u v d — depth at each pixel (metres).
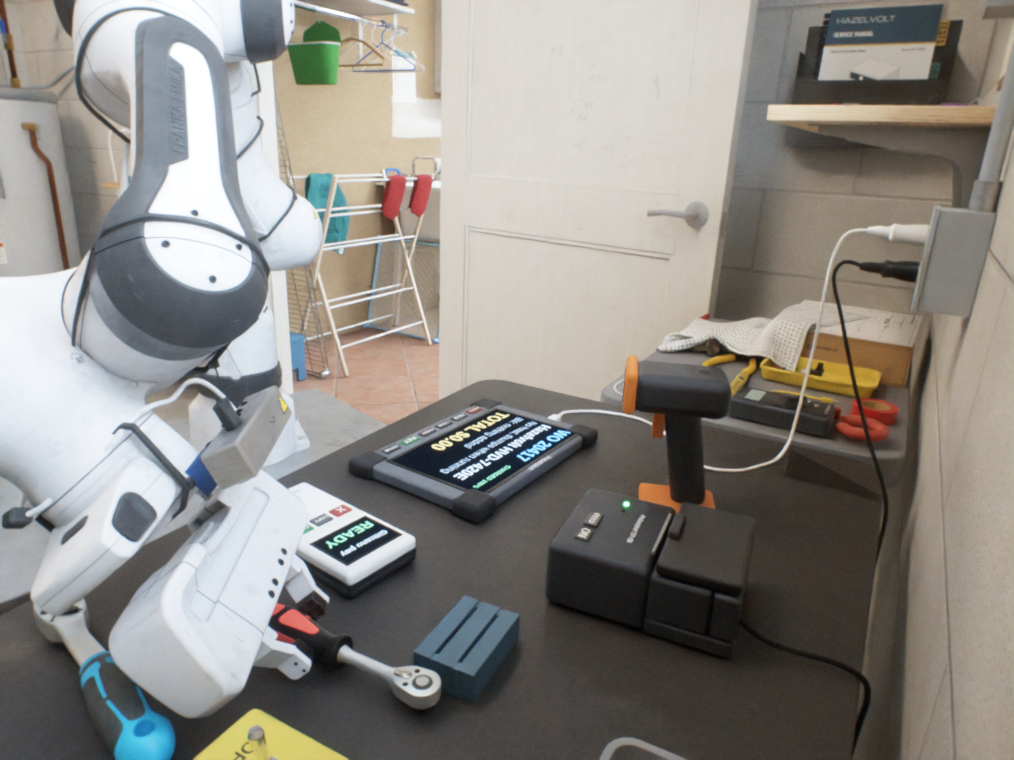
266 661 0.454
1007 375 0.432
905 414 1.015
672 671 0.496
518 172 1.926
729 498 0.748
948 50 1.449
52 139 2.844
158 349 0.407
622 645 0.520
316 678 0.477
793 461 0.844
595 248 1.809
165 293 0.383
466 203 2.065
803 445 0.906
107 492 0.400
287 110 3.404
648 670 0.496
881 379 1.146
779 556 0.643
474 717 0.450
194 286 0.390
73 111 3.083
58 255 2.929
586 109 1.742
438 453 0.787
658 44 1.583
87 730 0.429
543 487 0.757
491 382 1.084
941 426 0.745
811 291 1.710
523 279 1.999
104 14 0.500
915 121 0.811
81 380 0.413
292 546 0.520
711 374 0.669
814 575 0.616
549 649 0.513
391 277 4.352
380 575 0.580
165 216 0.388
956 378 0.706
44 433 0.395
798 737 0.444
